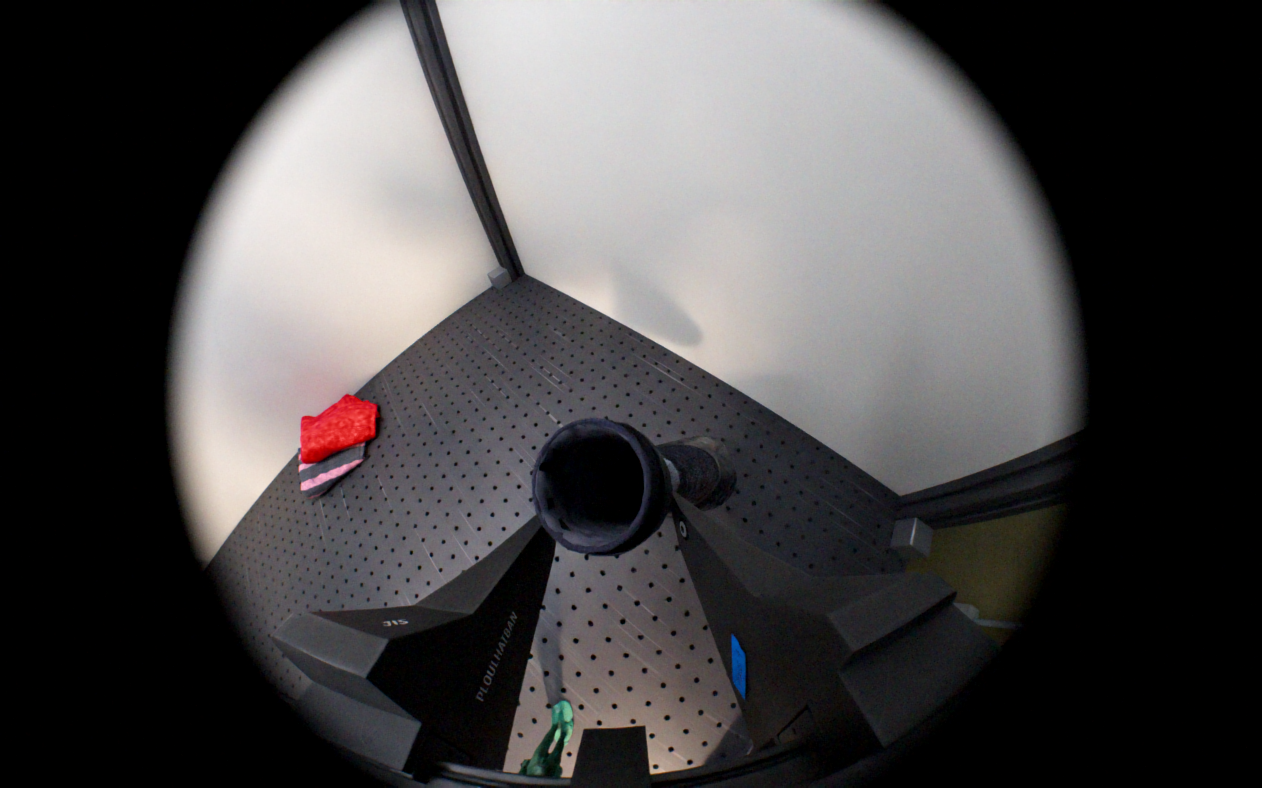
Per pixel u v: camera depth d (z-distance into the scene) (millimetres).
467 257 471
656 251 292
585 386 386
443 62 207
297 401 308
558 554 263
